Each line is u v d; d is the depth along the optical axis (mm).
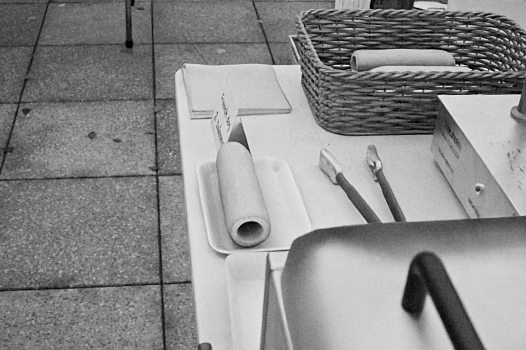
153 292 1875
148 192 2234
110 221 2105
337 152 1076
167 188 2258
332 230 477
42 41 3096
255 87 1215
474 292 411
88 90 2752
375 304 407
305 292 435
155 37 3188
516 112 980
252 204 864
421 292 389
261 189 986
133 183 2268
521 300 407
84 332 1743
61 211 2129
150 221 2117
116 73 2881
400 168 1051
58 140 2448
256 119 1142
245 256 830
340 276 428
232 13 3468
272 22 3404
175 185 2274
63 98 2690
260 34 3279
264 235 866
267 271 506
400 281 420
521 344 378
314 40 1256
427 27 1278
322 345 399
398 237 459
